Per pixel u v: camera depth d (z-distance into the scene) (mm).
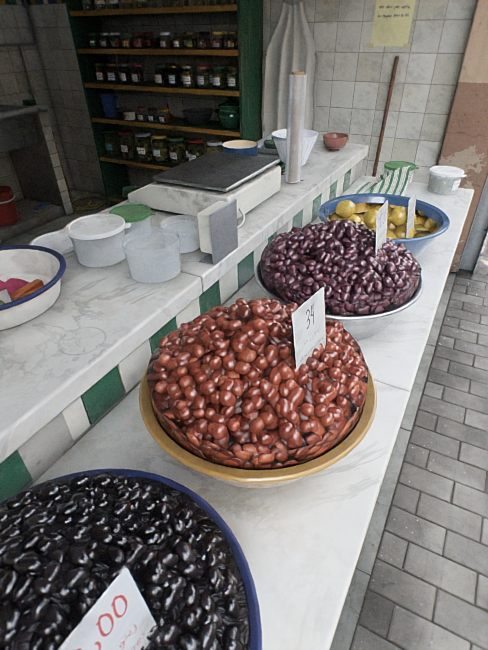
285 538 528
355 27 2438
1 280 802
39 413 562
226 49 2625
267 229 1051
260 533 534
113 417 696
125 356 690
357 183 1685
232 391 510
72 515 396
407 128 2579
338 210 1157
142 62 3201
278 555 512
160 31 3008
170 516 410
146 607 309
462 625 1149
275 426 497
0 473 547
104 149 3541
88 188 4204
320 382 527
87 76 3211
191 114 2941
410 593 1216
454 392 1870
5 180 3662
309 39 2555
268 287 837
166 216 1101
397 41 2375
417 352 821
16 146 3181
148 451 640
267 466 497
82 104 3688
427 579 1245
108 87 3119
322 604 468
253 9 2526
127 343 685
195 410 505
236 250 936
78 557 330
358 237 814
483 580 1240
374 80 2530
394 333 872
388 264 777
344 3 2403
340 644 1118
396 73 2458
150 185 1076
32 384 590
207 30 2847
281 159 1474
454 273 2746
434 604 1197
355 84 2590
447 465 1564
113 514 403
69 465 621
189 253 921
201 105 3153
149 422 557
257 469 505
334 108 2719
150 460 626
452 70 2326
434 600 1206
